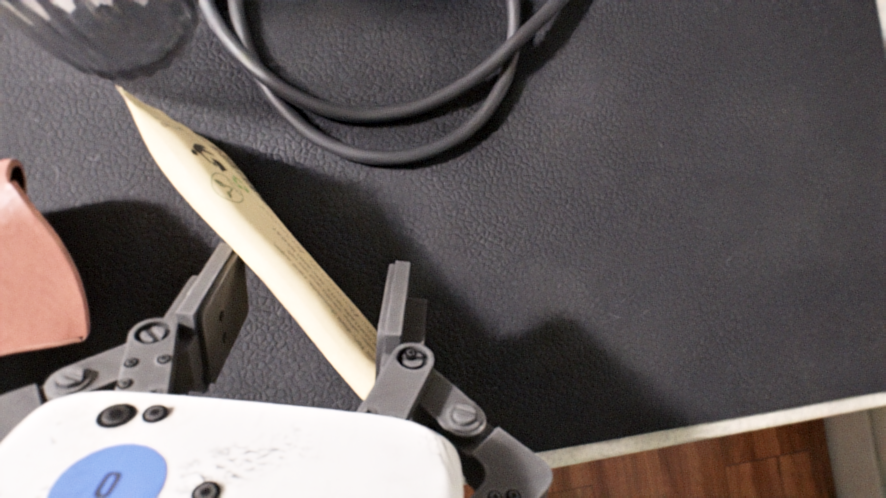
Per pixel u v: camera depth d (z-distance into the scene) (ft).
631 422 0.852
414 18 0.856
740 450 3.895
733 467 3.877
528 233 0.854
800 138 0.932
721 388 0.876
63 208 0.766
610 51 0.897
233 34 0.785
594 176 0.876
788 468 3.933
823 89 0.945
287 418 0.429
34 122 0.769
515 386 0.832
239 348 0.782
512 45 0.829
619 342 0.859
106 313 0.762
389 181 0.831
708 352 0.878
